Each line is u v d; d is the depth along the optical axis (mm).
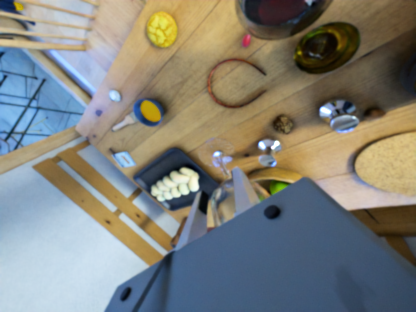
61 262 991
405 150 368
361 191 457
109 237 1180
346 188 468
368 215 801
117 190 1329
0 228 923
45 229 1016
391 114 353
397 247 769
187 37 425
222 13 372
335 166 449
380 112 341
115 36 822
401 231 782
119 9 747
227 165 589
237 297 52
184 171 639
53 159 1197
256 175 507
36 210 1032
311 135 432
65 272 982
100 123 744
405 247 755
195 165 619
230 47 400
